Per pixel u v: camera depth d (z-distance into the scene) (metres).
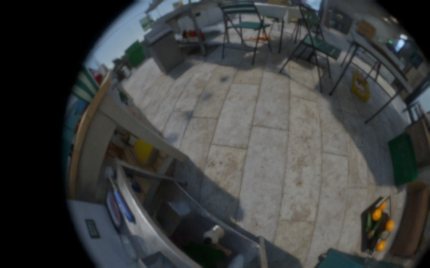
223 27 1.789
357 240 0.630
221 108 0.967
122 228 0.162
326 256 0.537
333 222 0.706
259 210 0.753
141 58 1.585
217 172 0.822
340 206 0.738
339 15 1.559
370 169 0.808
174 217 0.567
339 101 1.009
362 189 0.763
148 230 0.176
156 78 1.216
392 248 0.467
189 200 0.604
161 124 0.947
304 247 0.664
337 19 1.962
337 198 0.757
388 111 1.045
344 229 0.680
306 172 0.818
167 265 0.151
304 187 0.790
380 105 1.060
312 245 0.664
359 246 0.605
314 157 0.847
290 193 0.781
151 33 0.501
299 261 0.629
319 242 0.667
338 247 0.636
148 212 0.606
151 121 0.967
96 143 0.155
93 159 0.149
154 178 0.465
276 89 1.024
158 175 0.497
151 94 1.103
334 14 1.775
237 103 0.979
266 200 0.771
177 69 1.218
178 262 0.159
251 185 0.799
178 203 0.596
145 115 1.000
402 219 0.577
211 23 2.015
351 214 0.711
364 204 0.724
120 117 0.241
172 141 0.892
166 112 0.986
